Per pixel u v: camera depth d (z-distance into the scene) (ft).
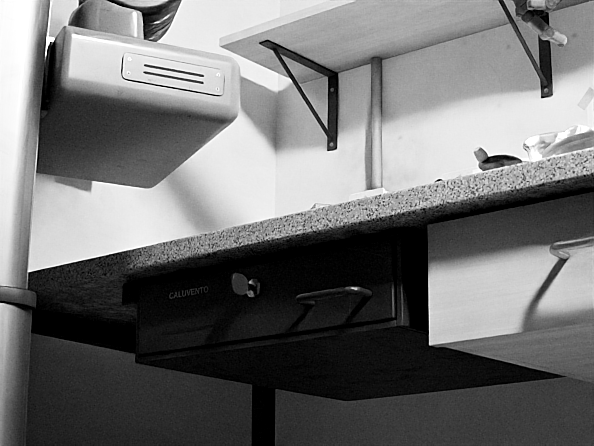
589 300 3.999
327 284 4.660
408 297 4.494
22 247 3.954
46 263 6.315
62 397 6.244
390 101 7.530
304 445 7.319
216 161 7.514
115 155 4.702
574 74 6.817
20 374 3.806
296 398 7.434
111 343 6.202
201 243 4.935
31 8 4.147
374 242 4.576
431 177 7.224
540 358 4.641
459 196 4.264
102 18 4.405
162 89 4.259
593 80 6.737
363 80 7.693
